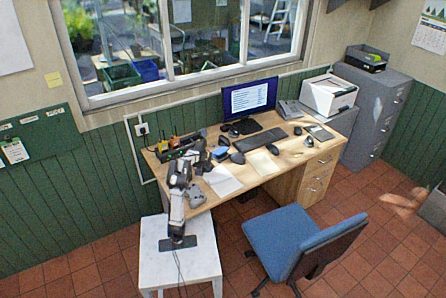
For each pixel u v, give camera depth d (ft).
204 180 5.276
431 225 7.314
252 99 6.289
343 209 7.831
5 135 4.134
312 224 5.606
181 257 4.199
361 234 7.136
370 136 8.058
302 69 7.556
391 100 7.487
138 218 7.208
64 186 5.402
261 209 7.757
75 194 5.667
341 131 8.144
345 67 8.010
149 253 4.228
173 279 3.906
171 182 3.834
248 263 6.426
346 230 3.918
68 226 6.002
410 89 7.978
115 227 6.899
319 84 7.759
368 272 6.247
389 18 7.753
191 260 4.165
